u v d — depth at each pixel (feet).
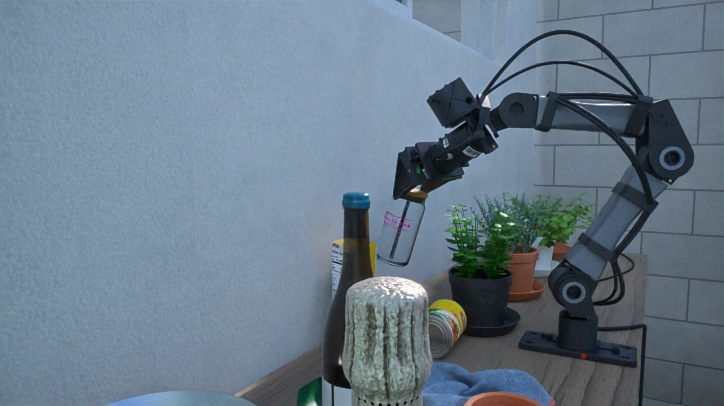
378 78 3.697
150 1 2.021
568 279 2.830
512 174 7.306
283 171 2.800
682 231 7.575
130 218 1.990
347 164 3.378
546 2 8.189
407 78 4.121
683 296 7.647
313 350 3.023
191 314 2.279
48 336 1.732
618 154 7.896
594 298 3.998
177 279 2.203
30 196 1.662
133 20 1.960
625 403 2.364
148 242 2.066
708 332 7.531
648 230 7.794
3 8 1.565
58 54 1.719
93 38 1.824
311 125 3.007
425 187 3.429
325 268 3.206
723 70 7.143
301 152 2.935
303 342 3.035
